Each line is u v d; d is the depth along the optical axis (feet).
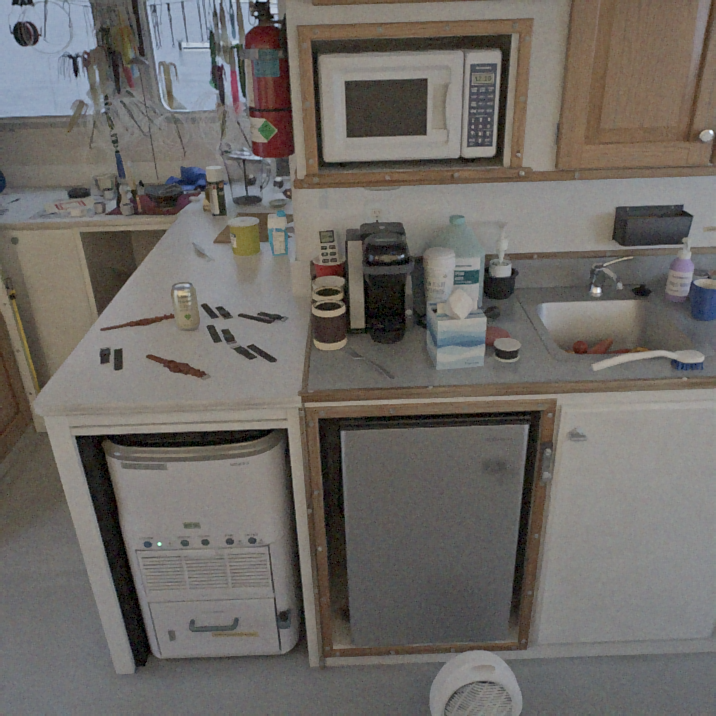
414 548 5.748
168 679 6.386
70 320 10.173
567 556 5.805
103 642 6.781
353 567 5.831
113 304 6.735
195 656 6.411
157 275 7.437
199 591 6.007
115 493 5.698
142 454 5.353
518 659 6.475
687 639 6.403
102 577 5.887
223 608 6.115
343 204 6.432
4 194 10.955
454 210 6.481
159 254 8.075
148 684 6.344
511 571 5.894
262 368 5.456
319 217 6.484
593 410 5.145
